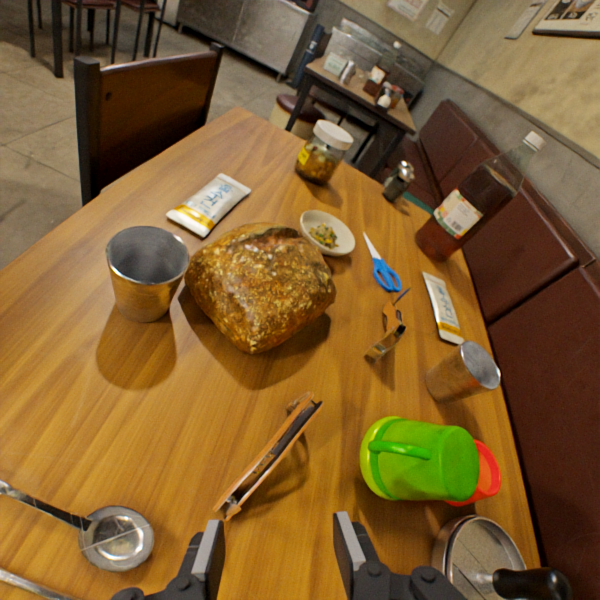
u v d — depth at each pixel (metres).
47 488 0.191
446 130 2.042
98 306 0.290
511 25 1.935
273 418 0.300
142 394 0.261
